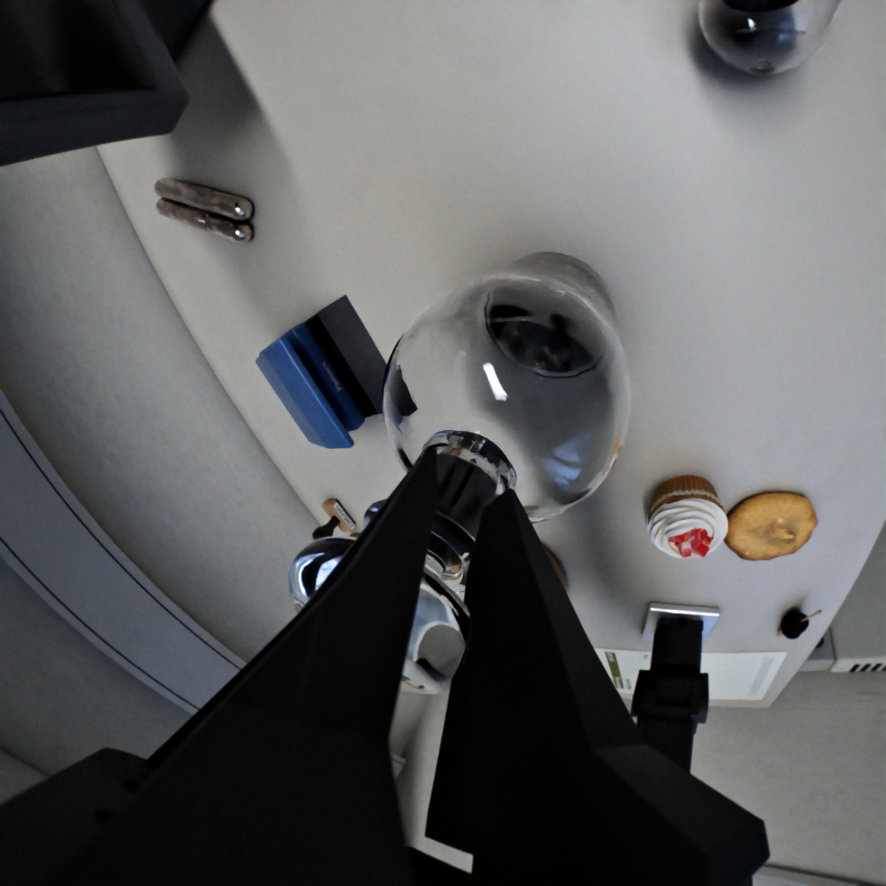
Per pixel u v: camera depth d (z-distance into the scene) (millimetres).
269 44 180
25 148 94
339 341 327
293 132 226
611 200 176
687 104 123
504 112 169
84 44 90
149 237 378
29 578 244
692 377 214
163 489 417
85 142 122
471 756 56
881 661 306
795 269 141
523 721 51
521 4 121
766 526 228
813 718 355
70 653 277
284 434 492
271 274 328
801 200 119
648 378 231
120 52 106
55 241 296
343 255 282
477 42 145
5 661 213
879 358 132
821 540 216
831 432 174
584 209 187
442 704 778
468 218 222
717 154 131
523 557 68
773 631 298
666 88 122
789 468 206
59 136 105
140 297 401
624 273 199
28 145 94
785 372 176
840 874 166
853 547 199
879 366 134
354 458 447
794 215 126
